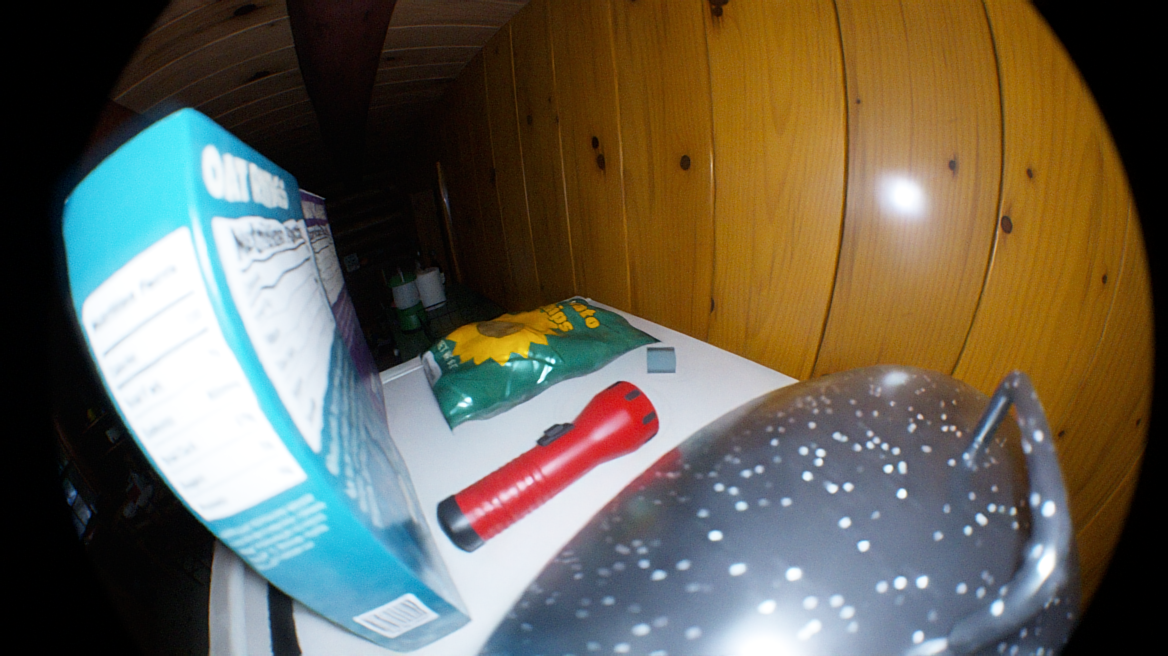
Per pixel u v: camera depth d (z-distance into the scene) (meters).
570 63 0.484
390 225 2.642
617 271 0.638
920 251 0.229
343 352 0.198
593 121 0.516
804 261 0.351
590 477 0.272
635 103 0.434
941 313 0.228
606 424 0.257
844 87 0.214
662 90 0.388
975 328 0.196
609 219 0.596
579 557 0.111
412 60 0.622
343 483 0.096
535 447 0.246
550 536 0.221
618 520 0.122
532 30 0.505
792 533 0.069
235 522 0.054
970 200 0.160
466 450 0.306
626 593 0.076
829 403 0.115
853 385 0.123
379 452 0.185
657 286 0.571
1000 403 0.057
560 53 0.488
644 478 0.151
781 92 0.271
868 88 0.193
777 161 0.322
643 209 0.523
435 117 1.137
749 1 0.222
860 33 0.160
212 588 0.101
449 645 0.139
